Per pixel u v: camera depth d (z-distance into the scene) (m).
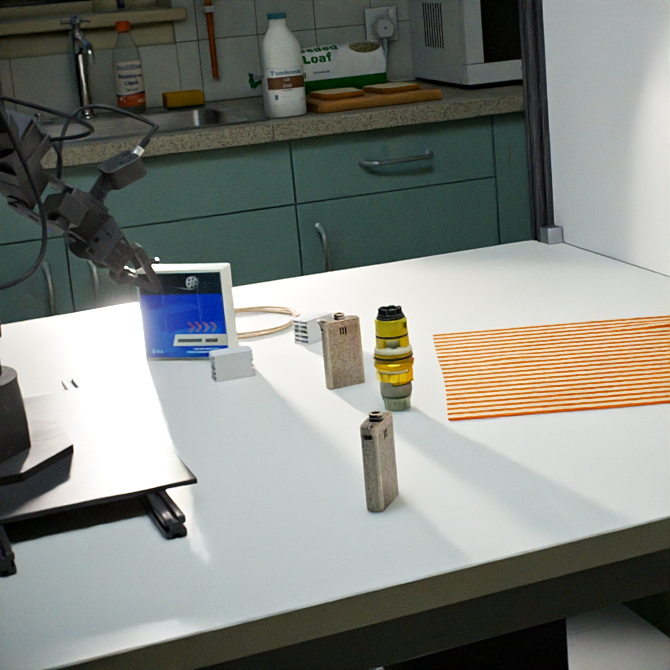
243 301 2.222
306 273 3.316
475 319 2.018
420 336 1.953
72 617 1.192
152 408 1.728
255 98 3.751
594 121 2.309
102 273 3.147
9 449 1.477
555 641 1.952
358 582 1.217
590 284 2.166
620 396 1.640
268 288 2.295
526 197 3.483
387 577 1.222
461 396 1.683
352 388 1.748
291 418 1.653
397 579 1.217
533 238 2.500
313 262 3.317
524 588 1.271
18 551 1.335
